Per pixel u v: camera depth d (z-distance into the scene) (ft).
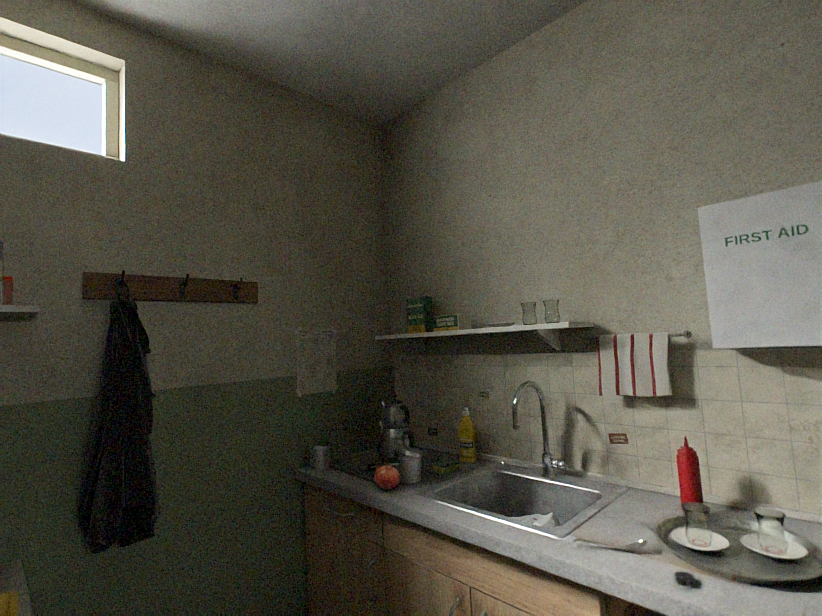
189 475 5.299
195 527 5.289
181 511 5.201
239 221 6.043
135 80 5.305
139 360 4.707
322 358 6.745
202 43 5.723
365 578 5.233
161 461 5.106
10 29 4.657
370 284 7.568
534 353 5.732
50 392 4.474
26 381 4.355
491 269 6.280
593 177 5.249
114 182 5.048
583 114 5.352
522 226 5.931
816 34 3.855
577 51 5.422
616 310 5.029
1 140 4.399
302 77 6.558
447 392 6.790
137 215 5.179
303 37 5.712
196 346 5.496
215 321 5.688
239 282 5.707
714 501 4.243
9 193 4.402
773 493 3.982
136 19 5.255
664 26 4.727
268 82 6.566
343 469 5.949
